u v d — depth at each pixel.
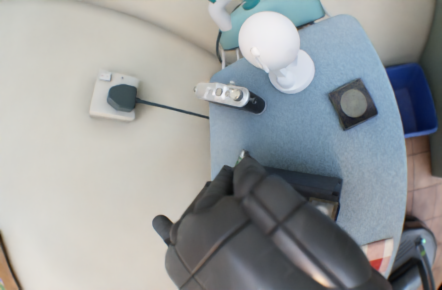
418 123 0.341
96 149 0.260
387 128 0.116
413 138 0.385
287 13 0.201
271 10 0.209
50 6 0.165
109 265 0.222
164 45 0.401
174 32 0.426
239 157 0.279
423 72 0.205
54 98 0.207
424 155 0.311
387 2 0.132
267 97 0.260
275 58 0.156
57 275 0.138
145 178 0.321
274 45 0.144
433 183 0.225
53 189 0.189
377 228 0.106
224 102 0.257
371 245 0.104
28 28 0.137
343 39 0.156
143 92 0.345
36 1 0.127
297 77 0.209
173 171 0.370
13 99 0.139
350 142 0.156
